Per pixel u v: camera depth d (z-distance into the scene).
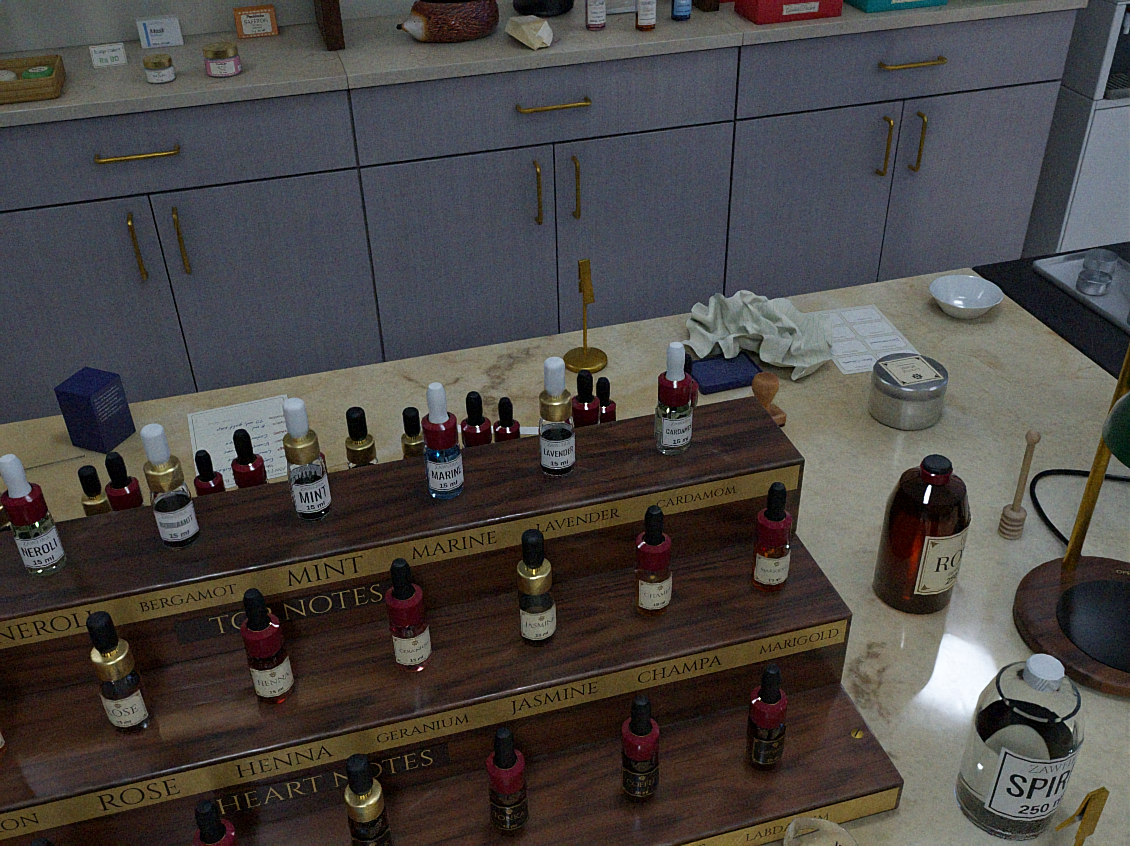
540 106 2.515
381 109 2.422
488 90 2.463
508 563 0.784
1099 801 0.618
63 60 2.492
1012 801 0.714
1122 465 1.070
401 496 0.783
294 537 0.749
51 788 0.671
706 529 0.818
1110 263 1.377
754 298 1.261
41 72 2.322
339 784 0.726
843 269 2.990
